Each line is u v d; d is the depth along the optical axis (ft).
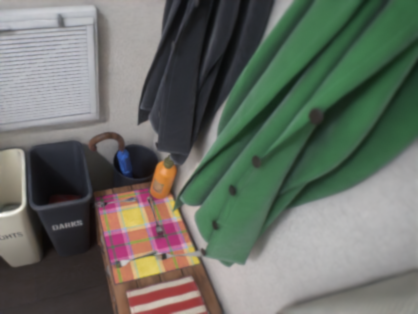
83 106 3.451
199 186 1.791
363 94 0.993
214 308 2.917
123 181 4.042
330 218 1.542
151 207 3.591
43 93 3.169
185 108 2.219
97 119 3.873
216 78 2.301
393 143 1.119
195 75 2.046
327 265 1.610
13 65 2.842
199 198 1.860
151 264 3.190
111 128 4.071
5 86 2.993
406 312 0.820
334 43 0.936
